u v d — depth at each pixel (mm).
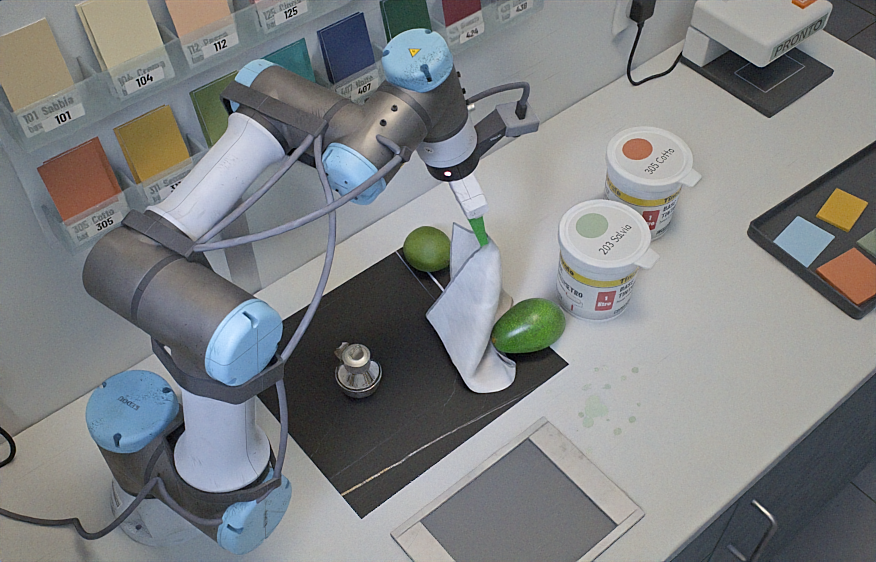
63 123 923
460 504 1147
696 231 1430
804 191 1459
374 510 1146
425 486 1166
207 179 881
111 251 840
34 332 1128
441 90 901
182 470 929
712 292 1357
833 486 1868
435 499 1146
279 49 1097
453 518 1136
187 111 1066
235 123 905
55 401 1223
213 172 884
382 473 1175
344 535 1126
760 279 1372
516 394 1247
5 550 1112
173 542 1112
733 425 1222
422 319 1323
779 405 1241
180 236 842
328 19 1121
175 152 1065
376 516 1141
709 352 1292
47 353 1162
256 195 852
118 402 1000
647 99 1617
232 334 787
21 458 1187
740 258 1397
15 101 903
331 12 1118
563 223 1264
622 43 1599
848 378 1267
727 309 1338
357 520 1138
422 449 1196
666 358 1286
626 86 1637
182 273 824
